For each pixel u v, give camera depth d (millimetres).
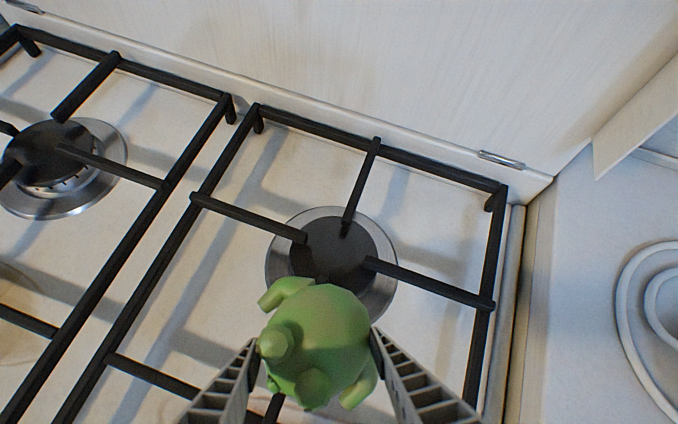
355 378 177
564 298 268
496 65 253
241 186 352
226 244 323
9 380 264
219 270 312
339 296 180
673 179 326
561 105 260
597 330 258
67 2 348
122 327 253
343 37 277
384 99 310
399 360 152
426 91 290
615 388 241
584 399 237
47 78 399
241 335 289
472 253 334
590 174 322
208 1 292
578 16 213
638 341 256
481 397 279
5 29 411
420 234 340
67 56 416
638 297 272
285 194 351
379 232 335
